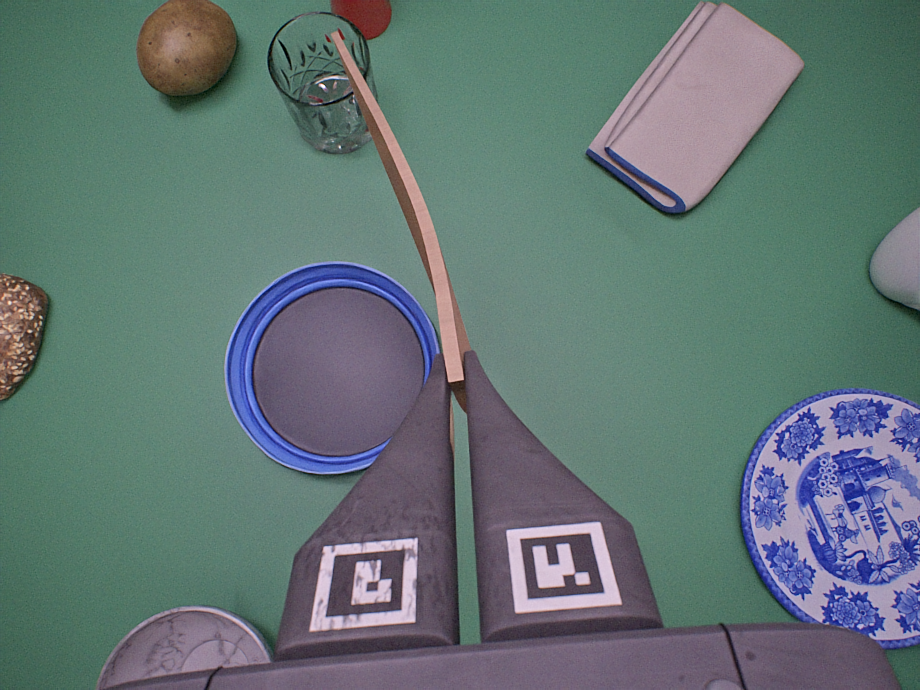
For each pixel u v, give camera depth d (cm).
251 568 57.6
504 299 61.9
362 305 61.3
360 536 13.4
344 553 13.1
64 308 61.4
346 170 63.9
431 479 14.8
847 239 63.1
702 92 62.3
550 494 14.0
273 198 63.3
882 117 65.2
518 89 65.4
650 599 12.0
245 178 63.6
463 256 62.5
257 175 63.7
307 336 60.6
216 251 62.4
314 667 10.5
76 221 62.8
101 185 63.4
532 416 60.0
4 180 63.4
